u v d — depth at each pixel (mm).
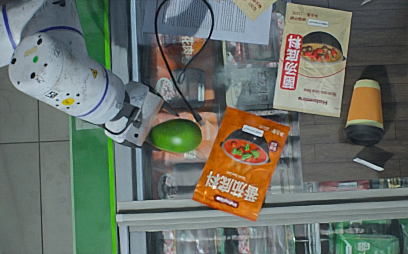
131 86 1431
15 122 2426
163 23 1608
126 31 1605
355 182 1760
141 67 1896
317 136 1580
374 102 1527
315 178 1571
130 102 1418
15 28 1309
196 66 1788
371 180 1817
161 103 1365
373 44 1601
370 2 1610
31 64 1230
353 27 1605
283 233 1821
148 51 2144
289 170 1760
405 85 1591
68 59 1243
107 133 1439
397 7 1609
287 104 1577
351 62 1597
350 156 1575
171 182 1711
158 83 1784
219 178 1554
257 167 1545
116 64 1598
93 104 1311
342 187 1760
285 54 1587
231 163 1555
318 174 1571
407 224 1698
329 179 1570
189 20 1608
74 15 1333
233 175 1549
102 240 1560
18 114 2429
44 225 2390
